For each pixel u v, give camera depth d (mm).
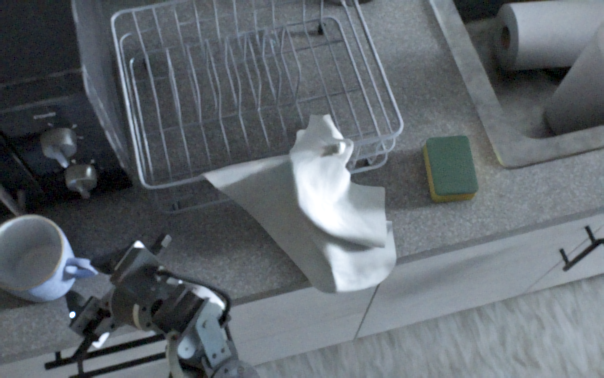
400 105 1076
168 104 1065
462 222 994
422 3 1163
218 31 1075
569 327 1856
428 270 1248
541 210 1006
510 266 1400
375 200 1004
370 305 1385
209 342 679
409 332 1838
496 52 1325
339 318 1417
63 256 859
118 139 927
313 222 936
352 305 1341
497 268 1385
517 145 1048
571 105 1179
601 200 1015
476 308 1872
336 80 1092
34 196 934
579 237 1329
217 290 652
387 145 1045
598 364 1816
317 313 1323
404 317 1595
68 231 971
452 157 1003
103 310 768
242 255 963
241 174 883
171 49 1082
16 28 790
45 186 918
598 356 1825
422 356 1812
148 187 867
